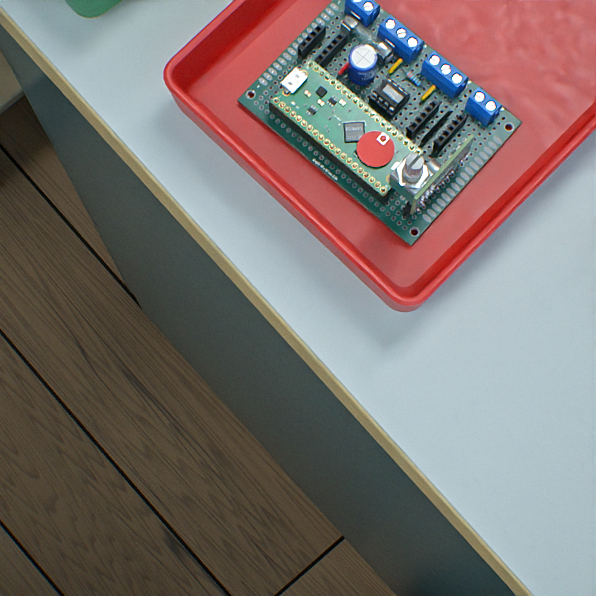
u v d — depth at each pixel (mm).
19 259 1470
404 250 541
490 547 525
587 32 556
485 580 696
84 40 561
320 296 542
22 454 1434
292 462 1202
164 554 1416
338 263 544
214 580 1411
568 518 526
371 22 554
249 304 678
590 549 524
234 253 545
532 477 529
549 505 527
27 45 572
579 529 526
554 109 550
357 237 542
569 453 531
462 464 530
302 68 538
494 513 527
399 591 1272
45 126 901
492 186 545
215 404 1442
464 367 537
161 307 1159
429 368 537
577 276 543
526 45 555
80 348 1453
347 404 555
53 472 1431
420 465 530
